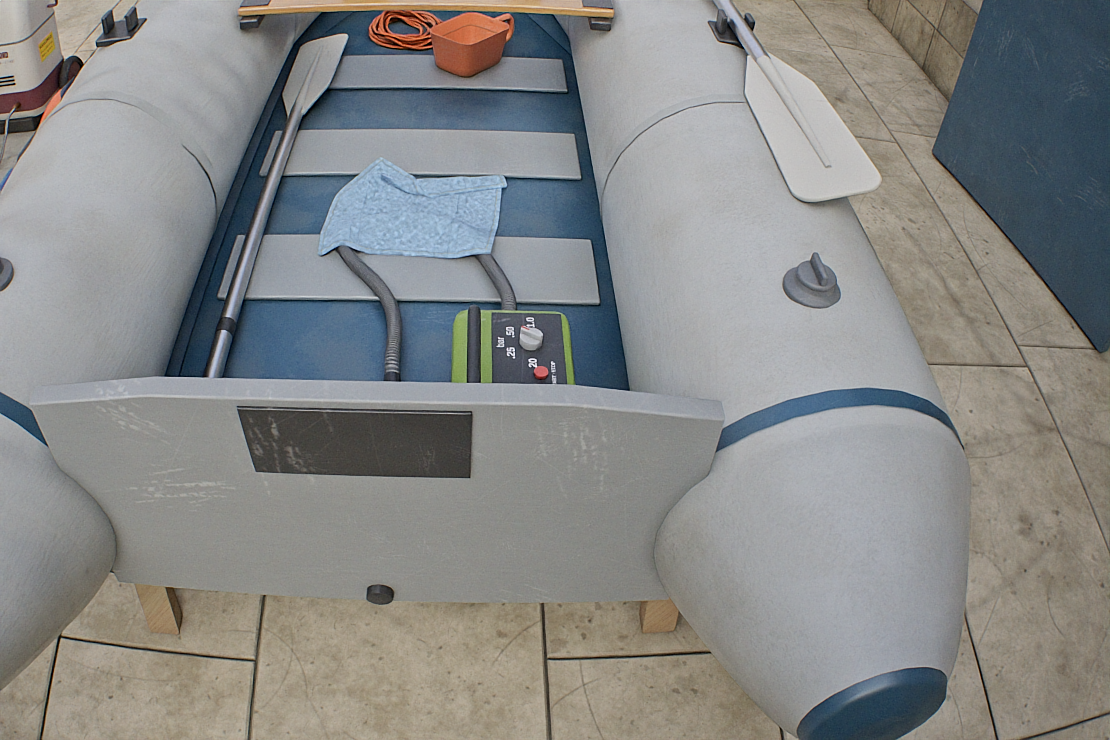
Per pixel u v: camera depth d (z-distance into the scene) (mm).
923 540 763
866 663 717
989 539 1598
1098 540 1601
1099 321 2021
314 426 768
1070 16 1872
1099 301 2011
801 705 752
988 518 1636
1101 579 1527
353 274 1430
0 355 807
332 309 1383
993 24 2208
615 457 829
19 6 2098
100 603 1350
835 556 760
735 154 1137
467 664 1363
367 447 794
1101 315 2010
